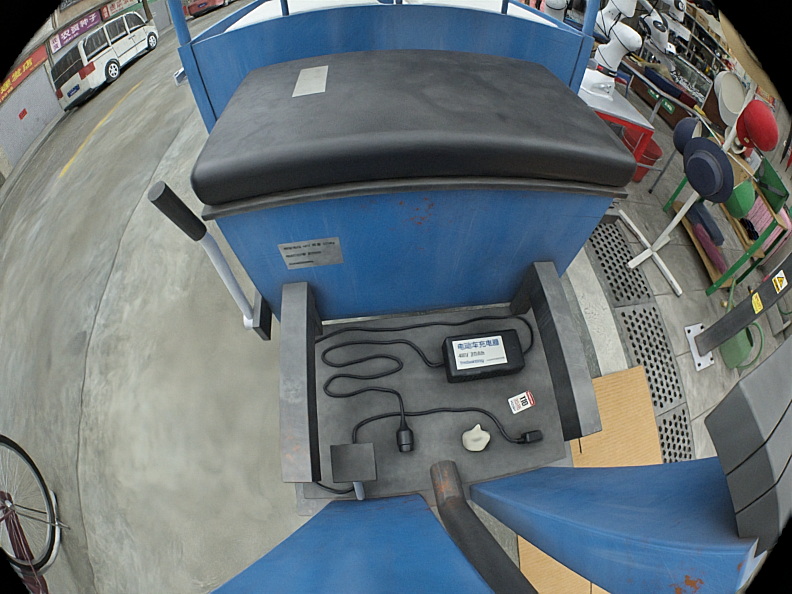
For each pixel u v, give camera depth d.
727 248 1.295
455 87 0.397
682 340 1.011
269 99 0.394
